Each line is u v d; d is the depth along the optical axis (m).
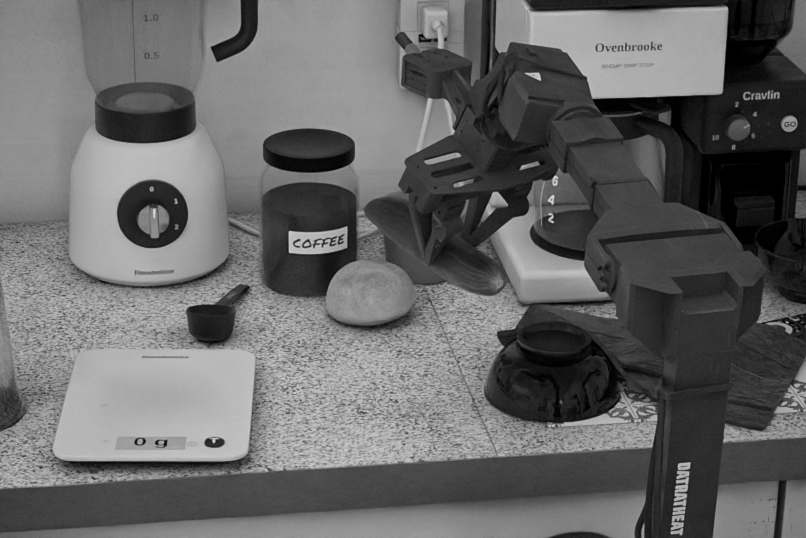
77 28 2.451
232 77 2.500
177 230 2.330
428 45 2.487
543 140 1.745
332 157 2.295
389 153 2.565
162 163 2.318
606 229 1.593
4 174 2.501
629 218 1.606
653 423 2.092
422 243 1.936
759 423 2.085
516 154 1.935
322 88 2.522
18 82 2.464
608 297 2.331
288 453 2.028
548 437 2.063
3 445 2.034
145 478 1.982
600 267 1.574
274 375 2.174
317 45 2.502
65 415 2.050
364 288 2.256
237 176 2.546
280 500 2.006
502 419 2.095
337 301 2.266
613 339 2.236
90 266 2.360
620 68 2.235
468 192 1.859
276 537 2.045
